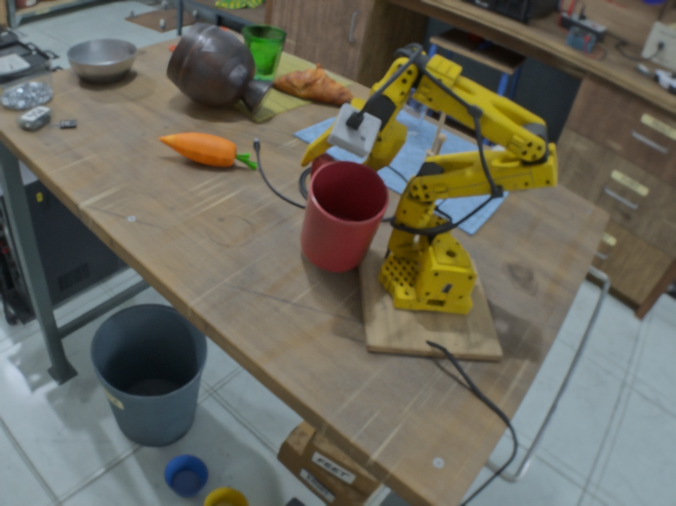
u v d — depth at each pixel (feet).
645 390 4.636
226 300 1.762
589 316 5.521
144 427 3.747
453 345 1.618
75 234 4.784
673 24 5.513
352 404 1.471
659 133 4.557
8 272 5.012
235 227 2.066
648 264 5.158
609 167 5.161
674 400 4.521
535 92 7.607
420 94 1.444
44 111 2.560
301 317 1.727
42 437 3.984
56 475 3.734
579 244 2.161
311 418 1.474
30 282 3.642
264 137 2.640
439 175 1.571
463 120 1.425
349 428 1.407
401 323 1.683
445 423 1.426
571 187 5.631
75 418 4.172
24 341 4.740
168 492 3.745
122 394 3.384
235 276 1.854
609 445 4.123
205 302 1.747
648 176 4.824
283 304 1.767
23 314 4.884
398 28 7.545
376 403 1.477
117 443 4.037
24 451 3.855
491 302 1.836
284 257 1.952
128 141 2.513
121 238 1.962
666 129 4.480
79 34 11.322
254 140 2.562
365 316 1.706
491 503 3.733
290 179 2.361
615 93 4.782
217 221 2.087
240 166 2.412
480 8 5.665
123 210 2.094
